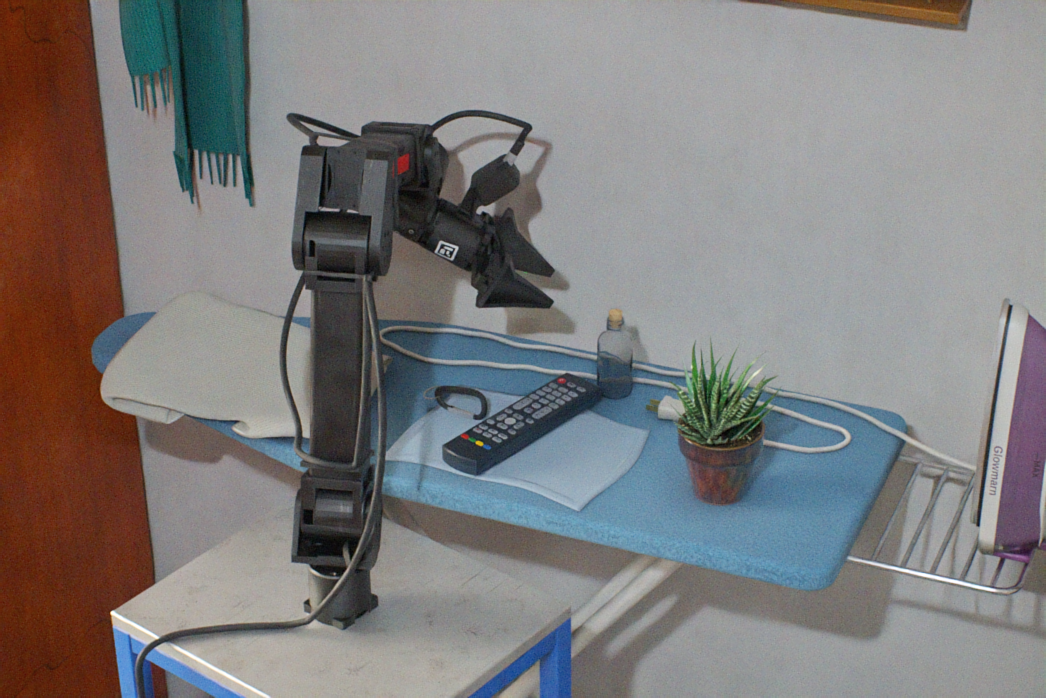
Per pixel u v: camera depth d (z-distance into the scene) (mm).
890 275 2453
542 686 2267
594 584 2823
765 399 2478
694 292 2562
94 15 2708
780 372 2567
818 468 2357
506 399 2481
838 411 2455
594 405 2471
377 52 2576
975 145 2342
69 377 2795
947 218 2394
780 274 2506
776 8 2357
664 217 2530
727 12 2381
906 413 2528
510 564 2861
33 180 2639
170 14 2571
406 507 2884
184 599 2237
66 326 2766
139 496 3015
